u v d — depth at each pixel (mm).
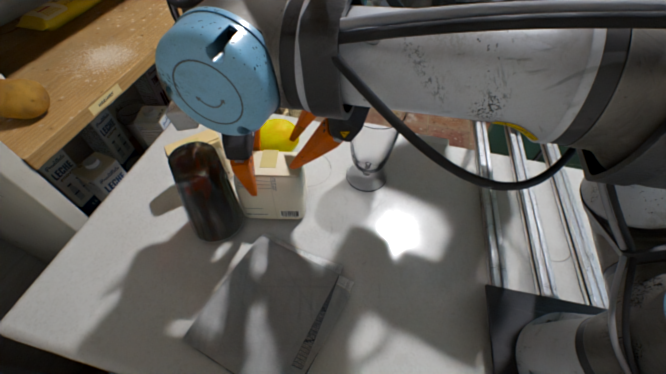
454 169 149
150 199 540
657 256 255
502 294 421
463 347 404
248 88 144
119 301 434
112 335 408
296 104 168
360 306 434
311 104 159
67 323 416
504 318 402
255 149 477
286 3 146
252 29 144
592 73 116
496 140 1546
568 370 309
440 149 624
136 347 399
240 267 441
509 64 128
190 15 143
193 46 135
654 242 266
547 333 347
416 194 555
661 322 230
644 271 261
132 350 397
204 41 133
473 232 509
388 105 159
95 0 736
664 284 246
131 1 771
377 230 509
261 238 469
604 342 276
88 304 431
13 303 844
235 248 486
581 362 299
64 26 689
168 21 709
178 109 322
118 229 504
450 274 465
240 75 140
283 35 144
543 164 603
